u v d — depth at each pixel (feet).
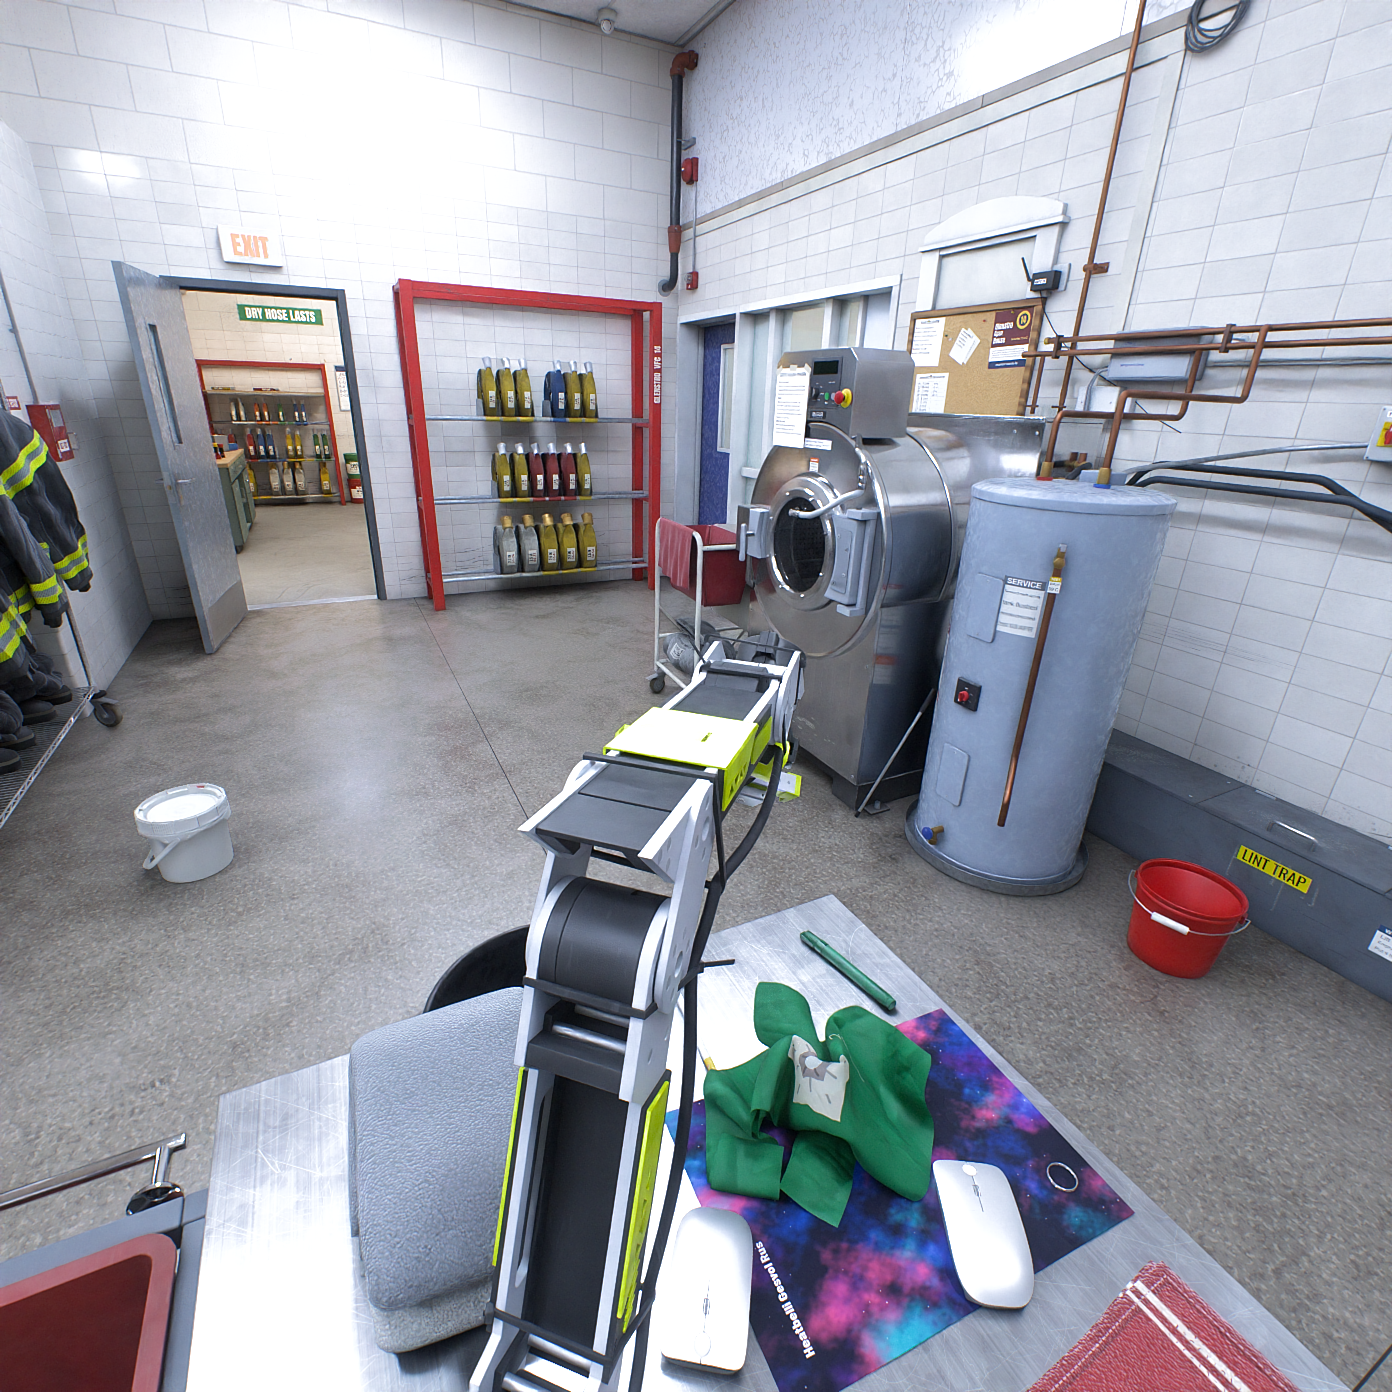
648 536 19.560
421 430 15.909
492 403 16.507
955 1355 1.629
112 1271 2.035
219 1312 1.661
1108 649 6.889
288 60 13.850
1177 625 8.773
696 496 20.944
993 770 7.565
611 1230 1.065
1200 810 7.801
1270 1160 5.100
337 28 14.002
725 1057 2.370
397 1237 1.539
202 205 14.048
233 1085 5.430
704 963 1.190
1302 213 7.060
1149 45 8.009
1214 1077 5.744
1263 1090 5.639
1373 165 6.534
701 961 1.192
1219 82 7.502
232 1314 1.658
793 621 9.846
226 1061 5.623
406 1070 1.877
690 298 18.308
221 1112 2.129
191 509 13.744
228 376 30.735
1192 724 8.788
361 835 8.568
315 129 14.406
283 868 7.929
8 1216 4.499
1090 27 8.582
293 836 8.504
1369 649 7.122
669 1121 2.148
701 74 16.299
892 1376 1.590
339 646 14.870
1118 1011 6.366
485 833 8.688
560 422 18.691
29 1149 4.906
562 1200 1.197
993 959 6.937
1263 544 7.817
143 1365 1.814
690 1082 1.187
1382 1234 4.635
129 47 12.820
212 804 7.792
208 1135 5.055
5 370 10.283
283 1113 2.134
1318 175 6.901
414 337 15.206
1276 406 7.515
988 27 9.781
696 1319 1.626
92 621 12.258
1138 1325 1.660
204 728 11.119
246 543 24.476
